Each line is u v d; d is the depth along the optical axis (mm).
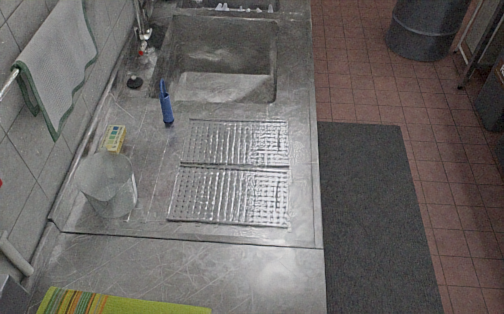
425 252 1953
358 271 1888
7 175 798
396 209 2109
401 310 1773
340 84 2750
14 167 819
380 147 2383
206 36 1692
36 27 867
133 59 1438
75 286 904
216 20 1632
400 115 2563
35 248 914
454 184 2220
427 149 2382
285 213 1030
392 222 2058
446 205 2132
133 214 1030
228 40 1699
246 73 1824
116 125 1195
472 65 2571
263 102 1716
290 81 1369
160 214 1030
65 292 881
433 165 2305
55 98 835
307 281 916
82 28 923
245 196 1062
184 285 908
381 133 2455
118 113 1263
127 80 1365
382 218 2071
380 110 2590
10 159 805
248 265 940
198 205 1043
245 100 1723
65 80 868
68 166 1046
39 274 903
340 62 2905
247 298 890
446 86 2747
